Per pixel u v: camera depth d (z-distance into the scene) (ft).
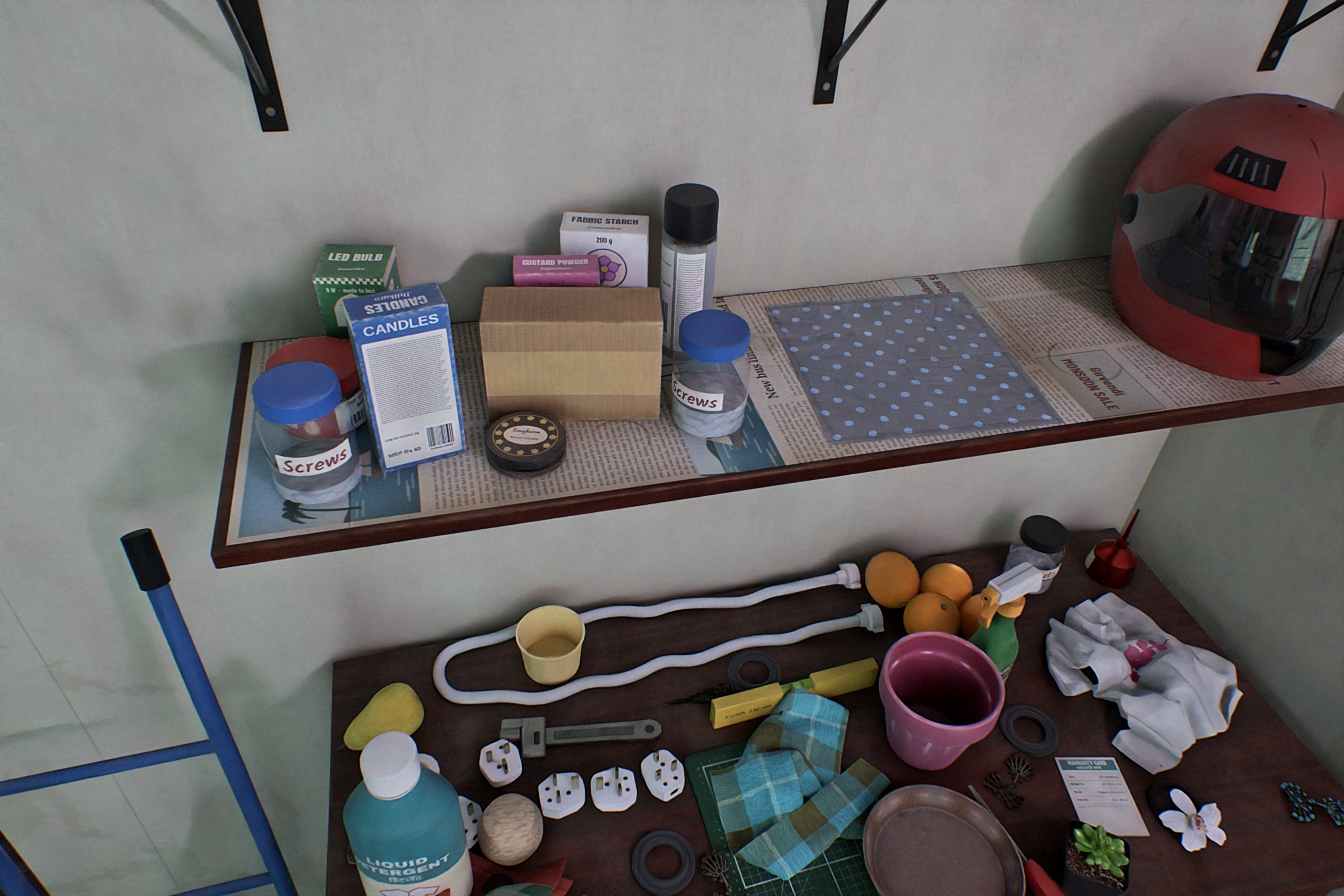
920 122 3.320
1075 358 3.332
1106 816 3.778
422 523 2.587
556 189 3.130
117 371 3.150
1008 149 3.482
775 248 3.490
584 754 3.874
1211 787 3.907
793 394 3.102
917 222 3.580
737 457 2.848
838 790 3.734
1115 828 3.742
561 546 4.184
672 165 3.181
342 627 4.153
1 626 3.684
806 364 3.230
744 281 3.546
